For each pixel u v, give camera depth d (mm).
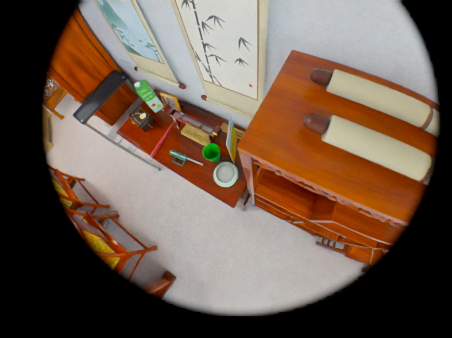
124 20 688
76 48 922
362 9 300
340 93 321
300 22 389
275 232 1458
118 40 924
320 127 274
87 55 1007
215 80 734
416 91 360
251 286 1250
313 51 434
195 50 633
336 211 469
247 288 1243
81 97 1062
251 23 431
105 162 1921
